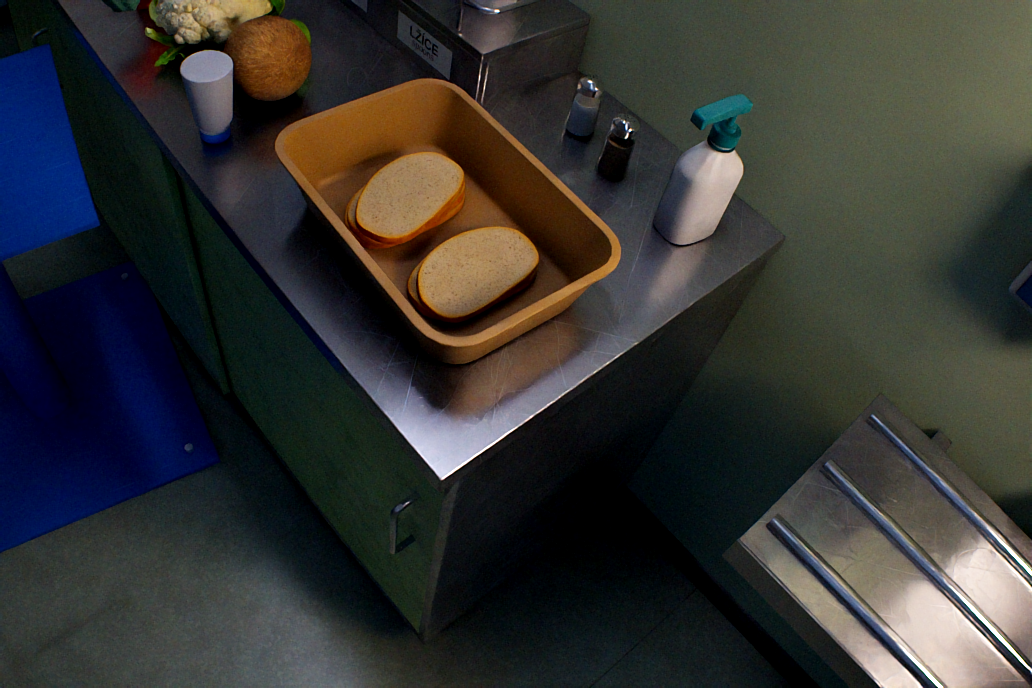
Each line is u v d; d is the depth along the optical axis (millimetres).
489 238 863
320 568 1488
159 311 1744
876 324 941
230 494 1542
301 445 1264
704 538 1484
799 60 840
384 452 922
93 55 1014
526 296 853
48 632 1316
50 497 1453
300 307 806
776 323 1075
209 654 1357
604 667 1462
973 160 737
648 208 969
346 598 1463
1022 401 820
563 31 1021
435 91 921
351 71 1039
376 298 827
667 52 981
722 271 928
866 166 844
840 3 763
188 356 1705
